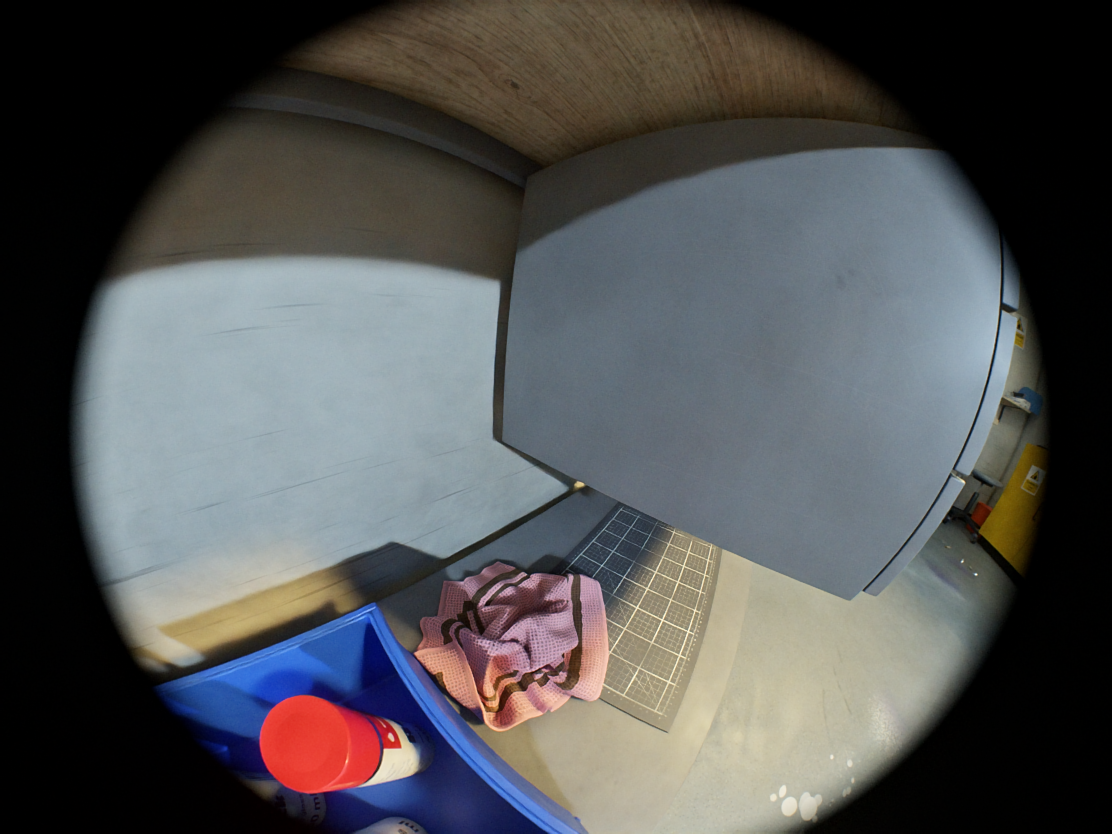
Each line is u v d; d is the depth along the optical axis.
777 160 0.071
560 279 0.221
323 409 0.212
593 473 0.254
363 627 0.150
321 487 0.228
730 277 0.130
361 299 0.203
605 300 0.198
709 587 0.380
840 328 0.092
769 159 0.074
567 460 0.274
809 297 0.100
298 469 0.201
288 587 0.196
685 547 0.490
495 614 0.298
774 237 0.100
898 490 0.078
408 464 0.323
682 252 0.145
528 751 0.133
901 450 0.076
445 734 0.080
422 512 0.365
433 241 0.232
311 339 0.178
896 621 0.238
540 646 0.241
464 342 0.328
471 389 0.367
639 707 0.187
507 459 0.484
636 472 0.220
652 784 0.088
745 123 0.067
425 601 0.314
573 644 0.259
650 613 0.335
